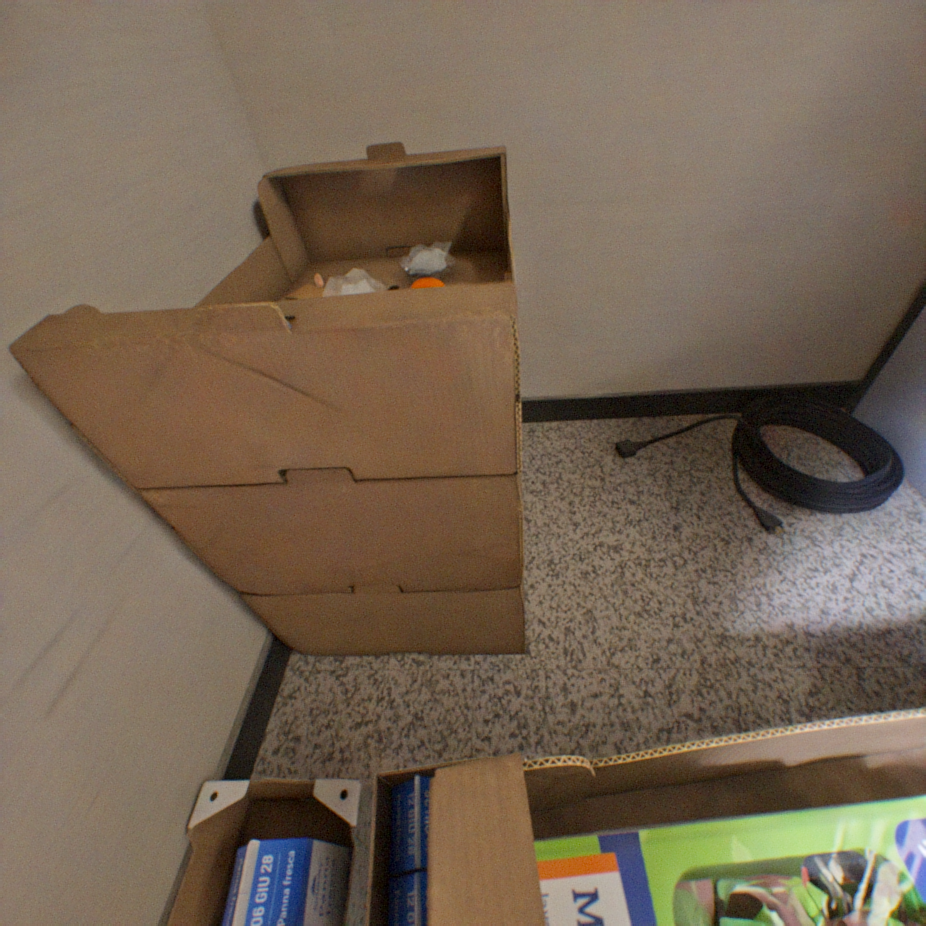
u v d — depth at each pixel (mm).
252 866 396
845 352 996
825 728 298
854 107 688
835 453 991
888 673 670
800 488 877
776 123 705
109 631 441
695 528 881
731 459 1004
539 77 671
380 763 641
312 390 350
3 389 357
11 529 359
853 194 773
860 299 908
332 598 602
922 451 872
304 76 676
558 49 648
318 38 646
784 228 815
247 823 599
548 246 847
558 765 247
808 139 718
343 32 641
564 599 797
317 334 313
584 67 662
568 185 773
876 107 688
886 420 953
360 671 736
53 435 395
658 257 857
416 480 424
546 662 722
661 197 783
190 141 583
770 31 630
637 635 741
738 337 976
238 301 626
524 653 729
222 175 647
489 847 220
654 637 736
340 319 315
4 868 345
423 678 720
